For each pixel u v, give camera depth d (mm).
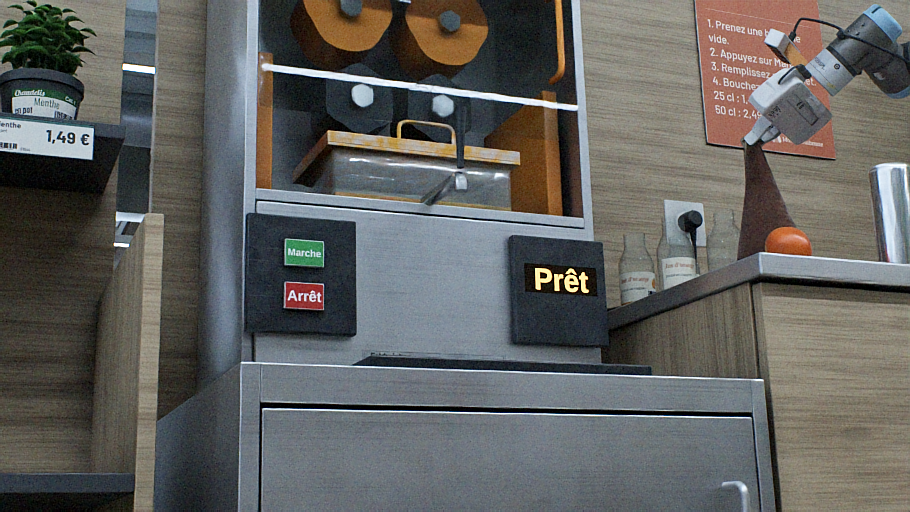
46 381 1627
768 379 1410
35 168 1600
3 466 1579
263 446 1131
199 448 1308
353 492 1154
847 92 2356
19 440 1595
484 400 1234
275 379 1152
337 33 1702
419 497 1179
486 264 1574
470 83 1969
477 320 1548
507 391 1247
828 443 1418
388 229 1531
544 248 1598
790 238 1551
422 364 1238
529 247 1589
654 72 2177
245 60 1529
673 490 1295
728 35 2264
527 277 1576
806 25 2351
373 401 1186
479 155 1626
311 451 1148
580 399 1278
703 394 1342
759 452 1352
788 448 1394
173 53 1819
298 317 1438
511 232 1601
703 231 2128
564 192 1726
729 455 1335
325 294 1459
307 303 1439
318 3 1702
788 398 1412
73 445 1620
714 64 2232
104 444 1473
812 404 1423
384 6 1744
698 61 2225
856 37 1726
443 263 1549
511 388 1249
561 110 1754
